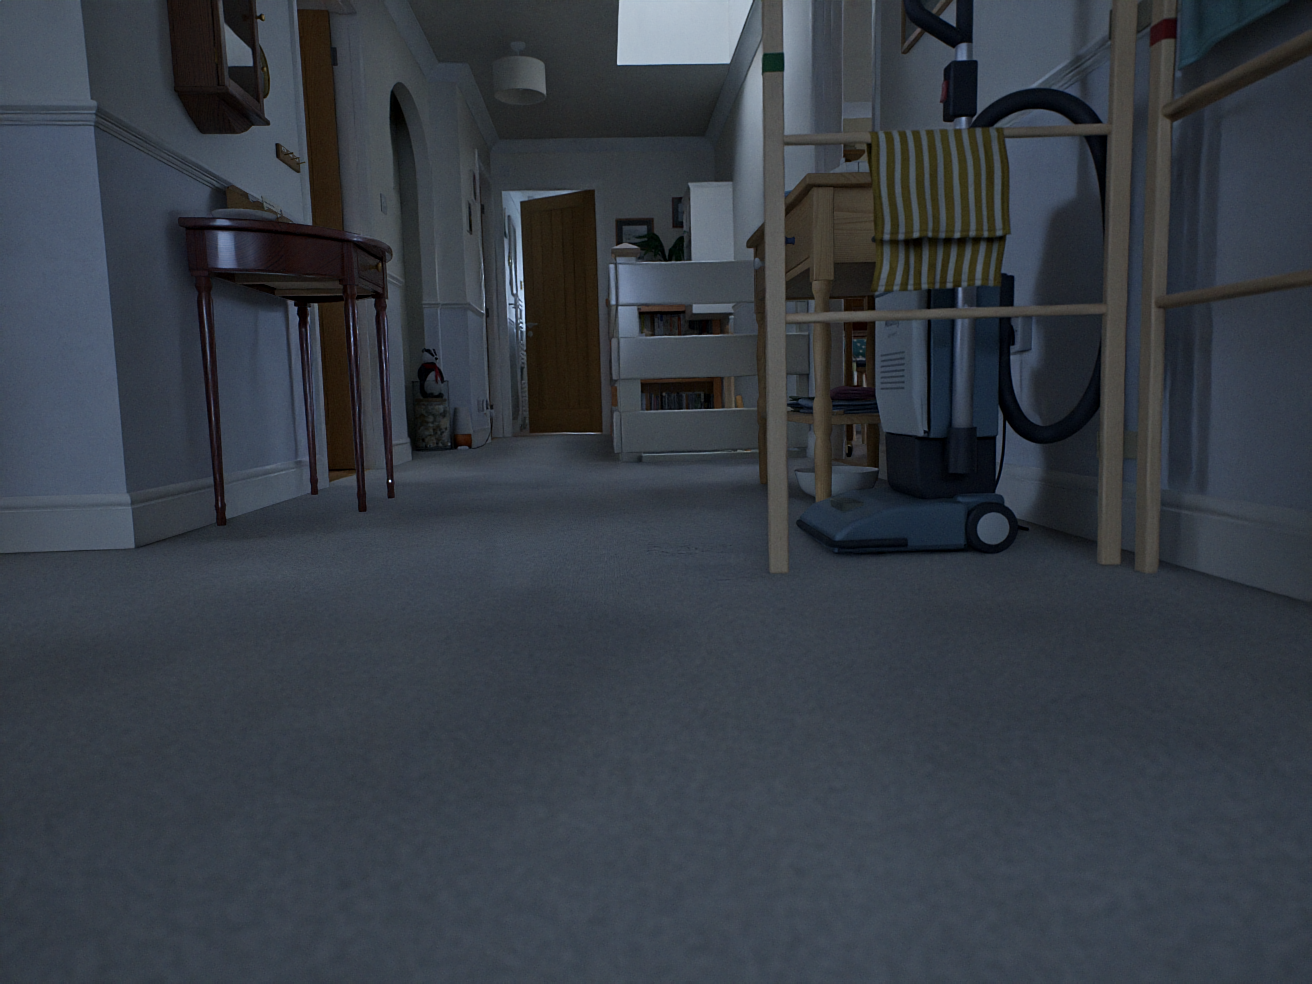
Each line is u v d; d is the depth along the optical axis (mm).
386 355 2899
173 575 1691
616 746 802
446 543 1976
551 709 902
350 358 2550
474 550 1873
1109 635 1118
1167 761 746
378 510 2621
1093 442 1803
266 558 1848
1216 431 1446
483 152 7040
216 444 2359
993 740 796
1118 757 755
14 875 618
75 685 1034
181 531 2241
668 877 583
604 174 7507
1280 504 1317
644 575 1562
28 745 854
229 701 958
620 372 4204
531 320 8005
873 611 1265
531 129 7125
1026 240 2060
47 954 527
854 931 522
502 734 839
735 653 1078
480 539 2019
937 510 1668
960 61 1728
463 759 783
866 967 490
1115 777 717
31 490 2017
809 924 529
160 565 1803
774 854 609
